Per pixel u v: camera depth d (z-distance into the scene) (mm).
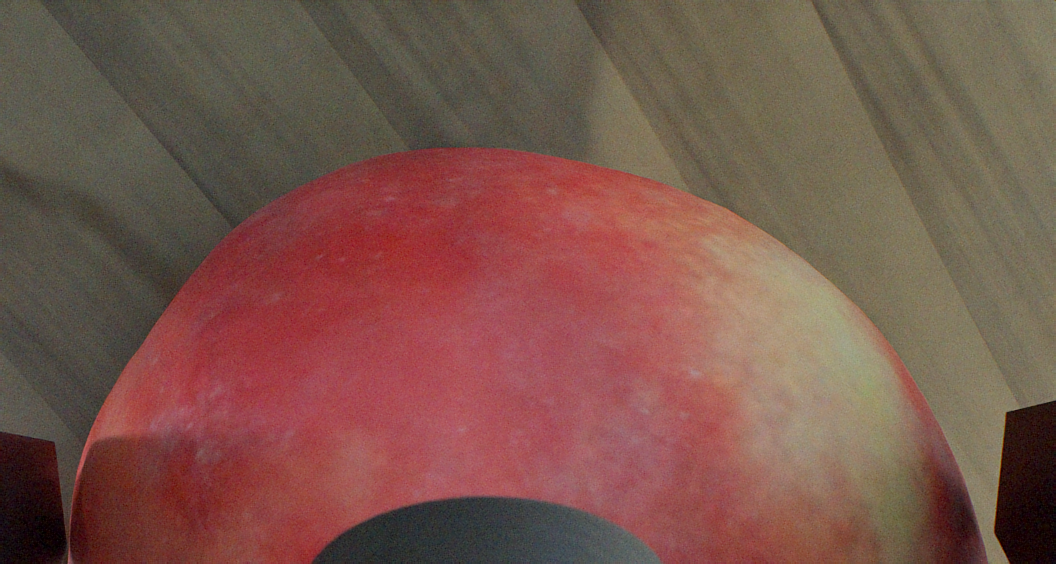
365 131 163
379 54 159
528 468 104
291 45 158
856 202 171
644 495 104
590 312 109
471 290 110
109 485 125
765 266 117
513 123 164
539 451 104
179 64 158
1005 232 174
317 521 106
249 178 165
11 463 124
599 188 122
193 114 161
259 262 120
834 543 107
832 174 169
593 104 163
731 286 113
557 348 107
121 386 134
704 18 160
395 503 104
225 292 121
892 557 109
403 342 108
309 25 157
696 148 167
